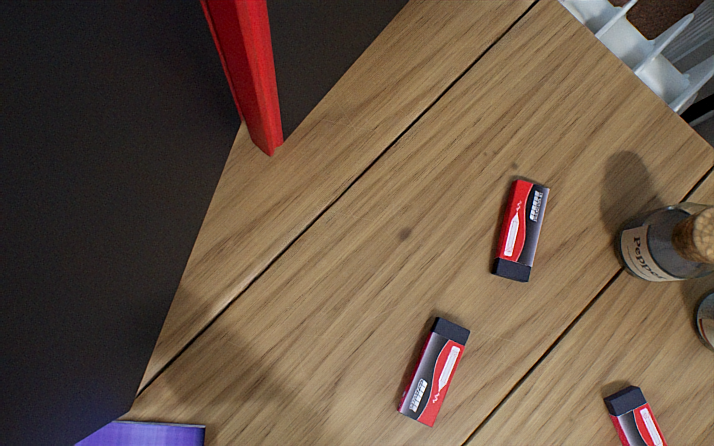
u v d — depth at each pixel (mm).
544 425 376
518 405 377
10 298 166
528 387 379
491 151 398
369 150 393
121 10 172
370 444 368
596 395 381
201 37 250
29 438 217
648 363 386
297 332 374
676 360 387
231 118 356
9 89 133
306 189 387
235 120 369
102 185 202
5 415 190
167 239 308
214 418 365
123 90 192
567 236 394
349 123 395
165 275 331
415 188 392
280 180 387
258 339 372
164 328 370
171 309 372
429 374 365
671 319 391
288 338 374
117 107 192
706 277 396
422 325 380
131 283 273
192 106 271
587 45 413
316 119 393
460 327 371
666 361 387
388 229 387
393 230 387
